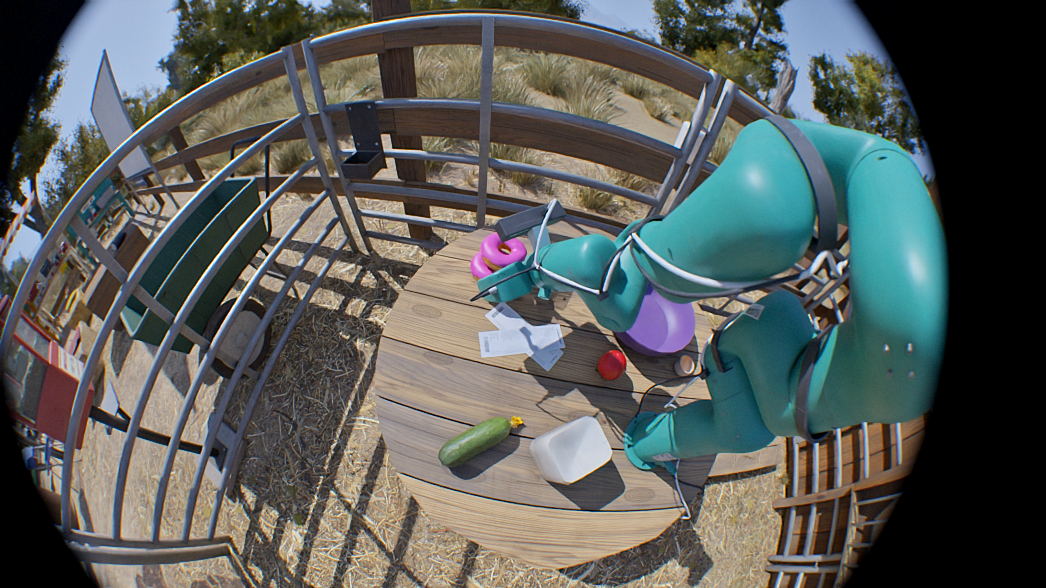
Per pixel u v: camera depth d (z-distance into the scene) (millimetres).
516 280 429
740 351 181
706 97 452
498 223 393
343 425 975
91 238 179
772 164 74
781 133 75
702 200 130
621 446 419
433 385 505
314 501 759
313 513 726
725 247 116
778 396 119
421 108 895
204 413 890
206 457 553
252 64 486
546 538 326
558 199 1873
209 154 1266
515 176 1940
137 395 807
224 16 5470
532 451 412
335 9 16455
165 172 3218
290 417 967
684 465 371
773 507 469
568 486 383
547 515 353
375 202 1837
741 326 178
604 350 544
